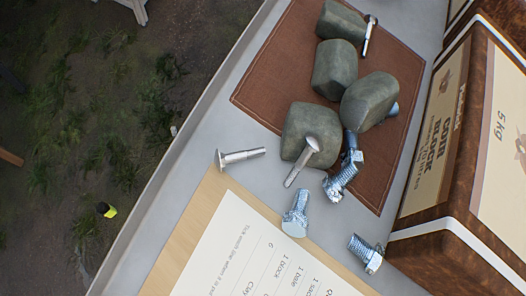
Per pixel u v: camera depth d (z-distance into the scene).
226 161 0.328
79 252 0.999
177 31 1.261
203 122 0.358
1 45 1.268
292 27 0.398
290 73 0.377
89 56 1.230
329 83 0.334
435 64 0.375
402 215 0.307
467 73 0.264
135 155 1.105
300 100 0.367
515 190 0.216
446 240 0.206
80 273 0.979
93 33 1.266
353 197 0.335
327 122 0.314
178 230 0.320
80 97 1.173
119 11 1.299
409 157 0.350
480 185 0.217
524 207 0.211
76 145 1.113
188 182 0.338
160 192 0.334
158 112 1.143
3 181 1.065
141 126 1.130
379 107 0.280
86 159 1.098
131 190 1.068
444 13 0.424
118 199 1.058
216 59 1.221
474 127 0.233
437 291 0.278
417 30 0.408
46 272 0.972
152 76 1.198
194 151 0.348
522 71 0.257
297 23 0.400
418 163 0.319
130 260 0.313
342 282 0.306
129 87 1.184
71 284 0.966
